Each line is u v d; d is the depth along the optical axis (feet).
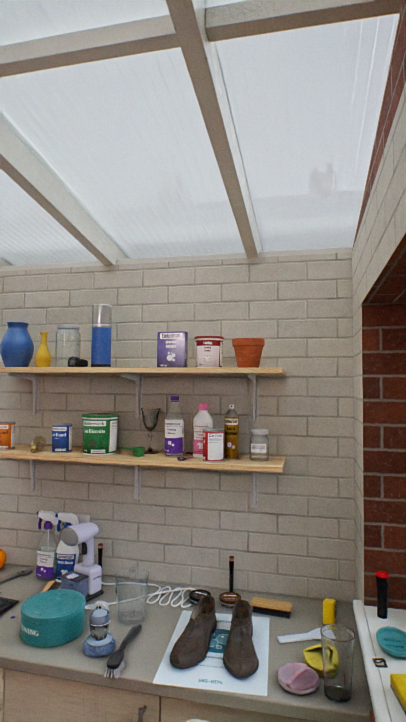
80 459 5.502
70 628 4.539
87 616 5.046
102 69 3.483
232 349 5.969
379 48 3.193
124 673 4.046
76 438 6.386
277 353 5.835
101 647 4.296
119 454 5.739
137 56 3.354
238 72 3.459
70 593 4.977
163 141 4.280
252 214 5.346
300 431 5.711
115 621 4.947
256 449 5.328
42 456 5.618
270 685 3.900
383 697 3.156
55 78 3.586
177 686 3.891
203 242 6.318
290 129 4.047
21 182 4.488
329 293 5.736
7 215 5.792
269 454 5.778
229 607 5.232
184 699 3.868
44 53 3.170
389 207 3.033
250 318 5.941
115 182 4.977
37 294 6.667
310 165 4.538
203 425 5.535
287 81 3.522
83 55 3.161
